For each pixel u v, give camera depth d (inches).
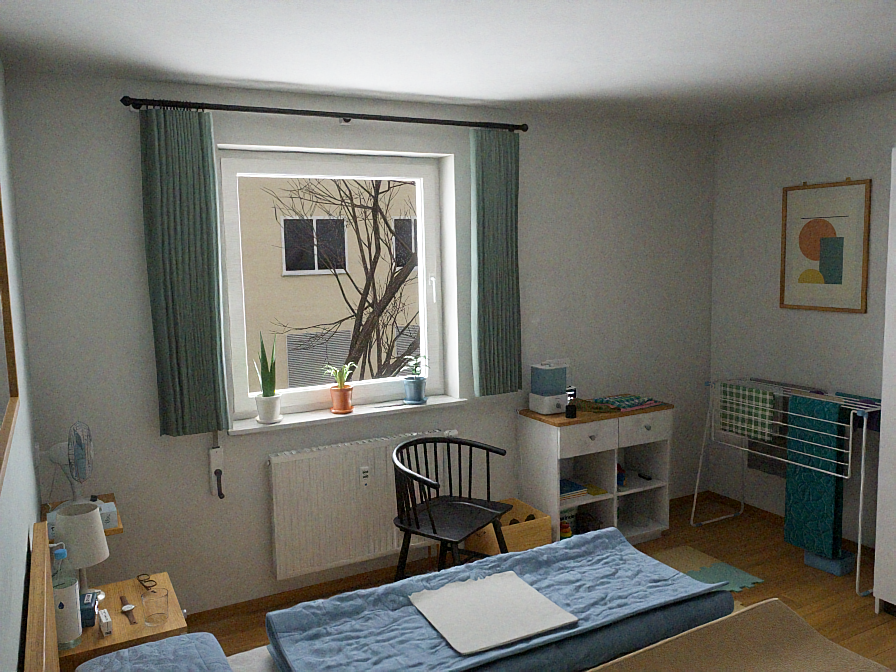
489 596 92.84
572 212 167.64
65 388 122.28
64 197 119.81
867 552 157.76
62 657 84.65
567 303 169.20
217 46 104.59
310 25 95.89
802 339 168.38
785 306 170.68
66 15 89.72
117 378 125.88
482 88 136.04
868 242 152.80
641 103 154.00
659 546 166.05
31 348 119.47
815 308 163.98
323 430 144.12
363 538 146.35
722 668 74.32
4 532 51.78
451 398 158.39
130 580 104.10
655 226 179.65
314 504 140.73
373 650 81.78
